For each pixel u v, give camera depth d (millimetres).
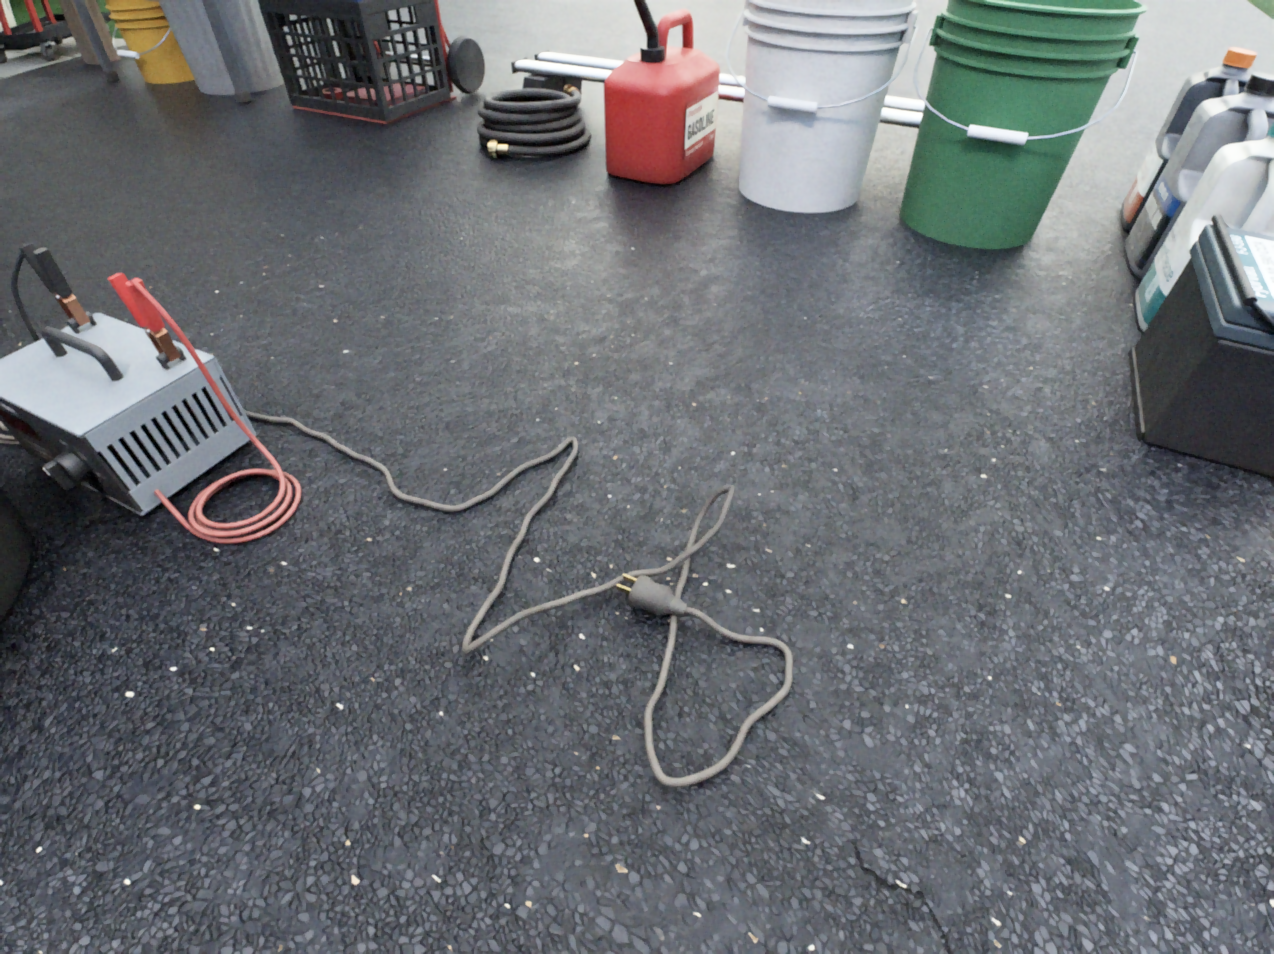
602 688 543
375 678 546
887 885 439
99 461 609
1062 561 648
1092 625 593
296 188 1347
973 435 789
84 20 1887
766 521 682
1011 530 677
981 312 1007
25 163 1464
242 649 563
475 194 1328
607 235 1189
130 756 493
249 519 654
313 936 413
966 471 742
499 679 548
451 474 727
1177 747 510
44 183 1368
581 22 2777
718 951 411
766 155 1238
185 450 732
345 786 481
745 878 442
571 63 1716
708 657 566
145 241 1157
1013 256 1155
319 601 601
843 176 1241
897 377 876
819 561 645
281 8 1591
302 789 479
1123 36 940
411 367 877
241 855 446
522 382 855
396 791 480
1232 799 481
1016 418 815
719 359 900
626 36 2560
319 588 612
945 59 1057
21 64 2260
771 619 595
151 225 1208
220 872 438
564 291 1034
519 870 443
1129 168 1517
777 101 1138
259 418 787
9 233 1183
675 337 939
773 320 978
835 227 1232
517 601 605
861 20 1044
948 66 1051
